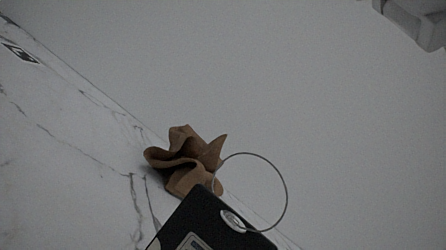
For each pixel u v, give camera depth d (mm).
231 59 538
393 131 524
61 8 555
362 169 530
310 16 526
